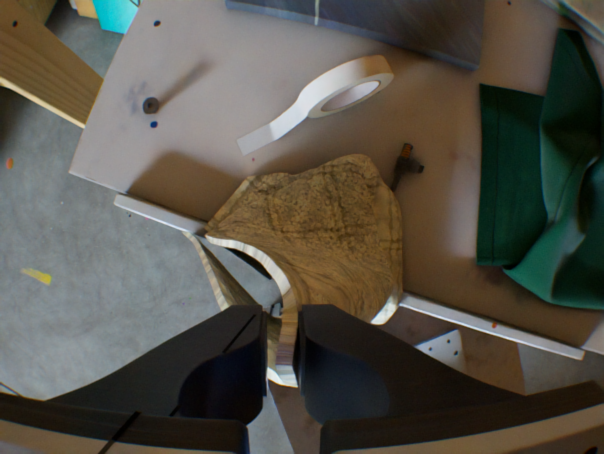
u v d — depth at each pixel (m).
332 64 0.391
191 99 0.383
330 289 0.174
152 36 0.382
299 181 0.360
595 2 0.388
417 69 0.395
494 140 0.394
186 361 0.081
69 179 1.135
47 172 1.131
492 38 0.400
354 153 0.390
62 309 1.127
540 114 0.398
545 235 0.352
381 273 0.330
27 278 1.122
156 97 0.382
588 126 0.389
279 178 0.376
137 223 1.144
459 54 0.379
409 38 0.377
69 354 1.126
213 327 0.099
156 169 0.381
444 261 0.393
